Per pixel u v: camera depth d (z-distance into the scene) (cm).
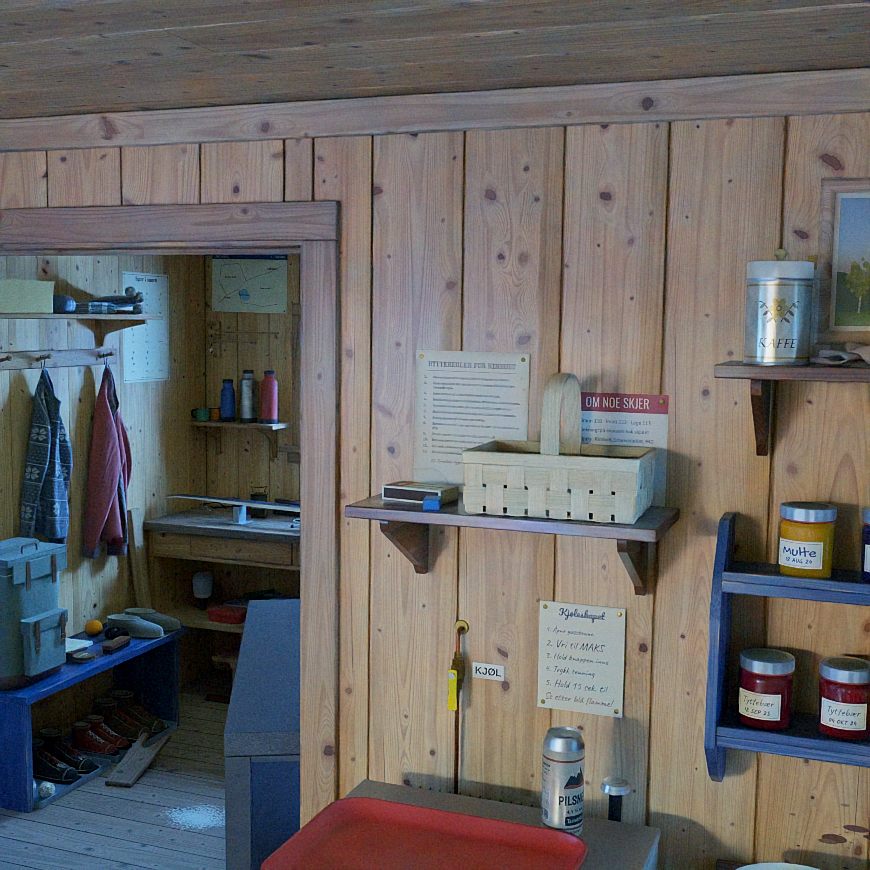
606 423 191.7
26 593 418.0
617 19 146.2
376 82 187.8
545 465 174.6
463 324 199.4
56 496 456.5
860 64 170.0
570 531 173.0
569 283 191.9
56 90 198.3
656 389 188.9
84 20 150.3
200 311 569.8
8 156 229.8
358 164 203.4
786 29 150.0
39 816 415.1
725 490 186.0
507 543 200.1
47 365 462.7
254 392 555.3
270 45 162.9
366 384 207.3
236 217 211.1
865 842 183.9
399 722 210.9
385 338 204.6
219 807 424.7
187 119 212.3
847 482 179.3
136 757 457.0
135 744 465.9
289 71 180.0
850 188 173.6
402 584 208.0
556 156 191.0
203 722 512.8
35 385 459.6
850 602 165.0
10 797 419.5
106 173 222.1
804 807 186.3
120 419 505.6
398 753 211.5
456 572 204.6
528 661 200.8
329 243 204.9
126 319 490.1
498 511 178.2
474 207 196.5
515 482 176.6
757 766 189.4
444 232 198.9
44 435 450.7
